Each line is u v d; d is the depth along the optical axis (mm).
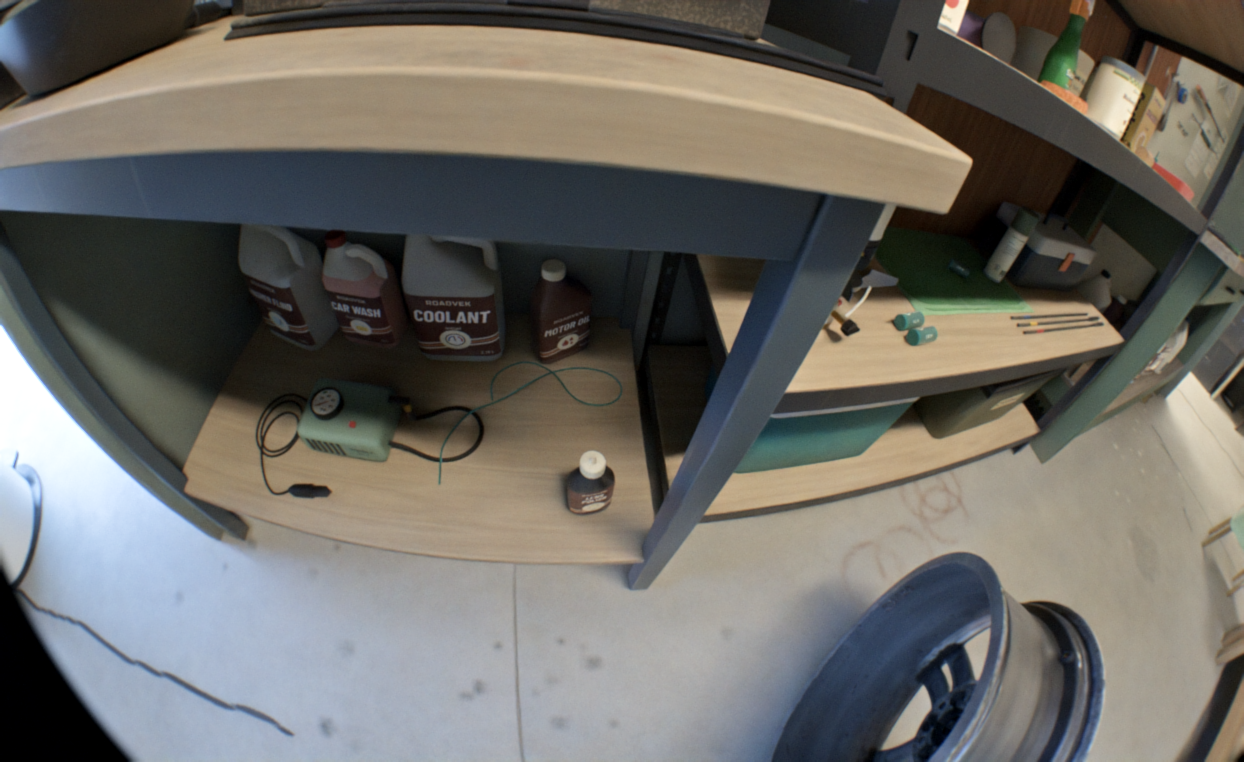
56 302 152
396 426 584
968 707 205
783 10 397
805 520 828
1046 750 141
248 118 95
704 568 710
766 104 134
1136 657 399
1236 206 1033
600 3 307
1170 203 434
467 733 353
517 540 511
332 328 690
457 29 167
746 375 257
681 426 855
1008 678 221
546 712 425
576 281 768
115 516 269
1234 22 278
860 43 270
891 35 240
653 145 135
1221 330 1103
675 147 136
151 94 73
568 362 809
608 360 836
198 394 454
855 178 155
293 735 208
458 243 674
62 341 144
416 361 714
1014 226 763
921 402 971
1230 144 1034
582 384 775
